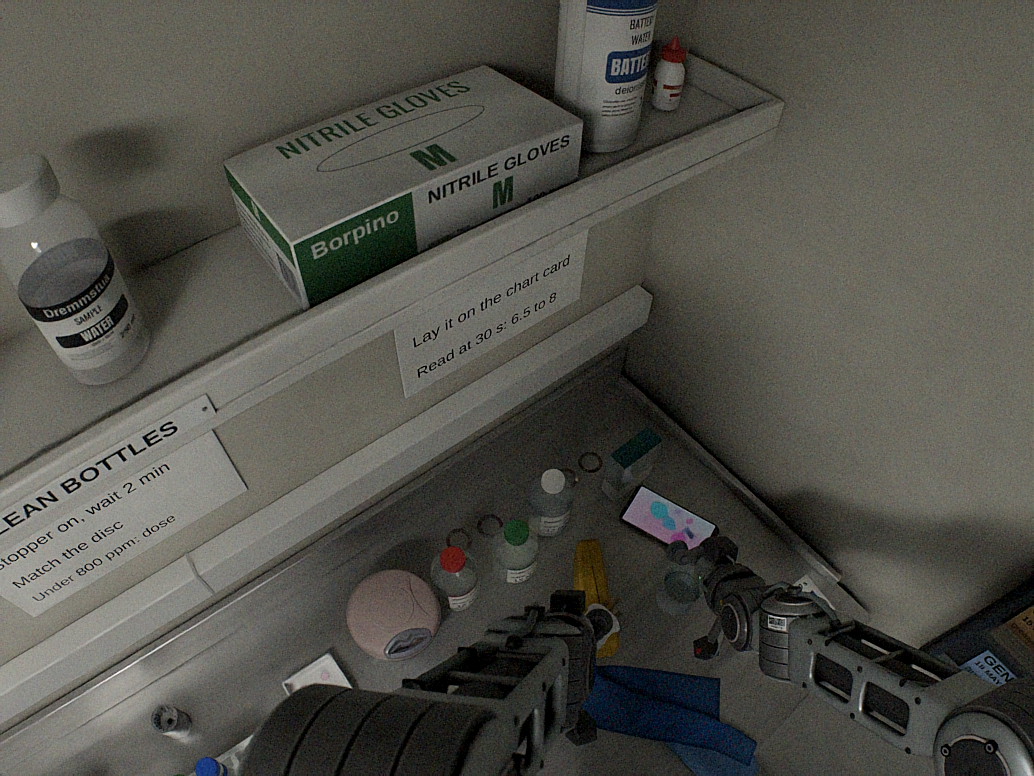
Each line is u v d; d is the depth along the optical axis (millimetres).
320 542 878
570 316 942
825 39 573
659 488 1033
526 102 487
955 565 736
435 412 851
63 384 391
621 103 523
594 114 530
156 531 651
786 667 576
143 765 735
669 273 954
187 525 685
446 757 187
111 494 576
